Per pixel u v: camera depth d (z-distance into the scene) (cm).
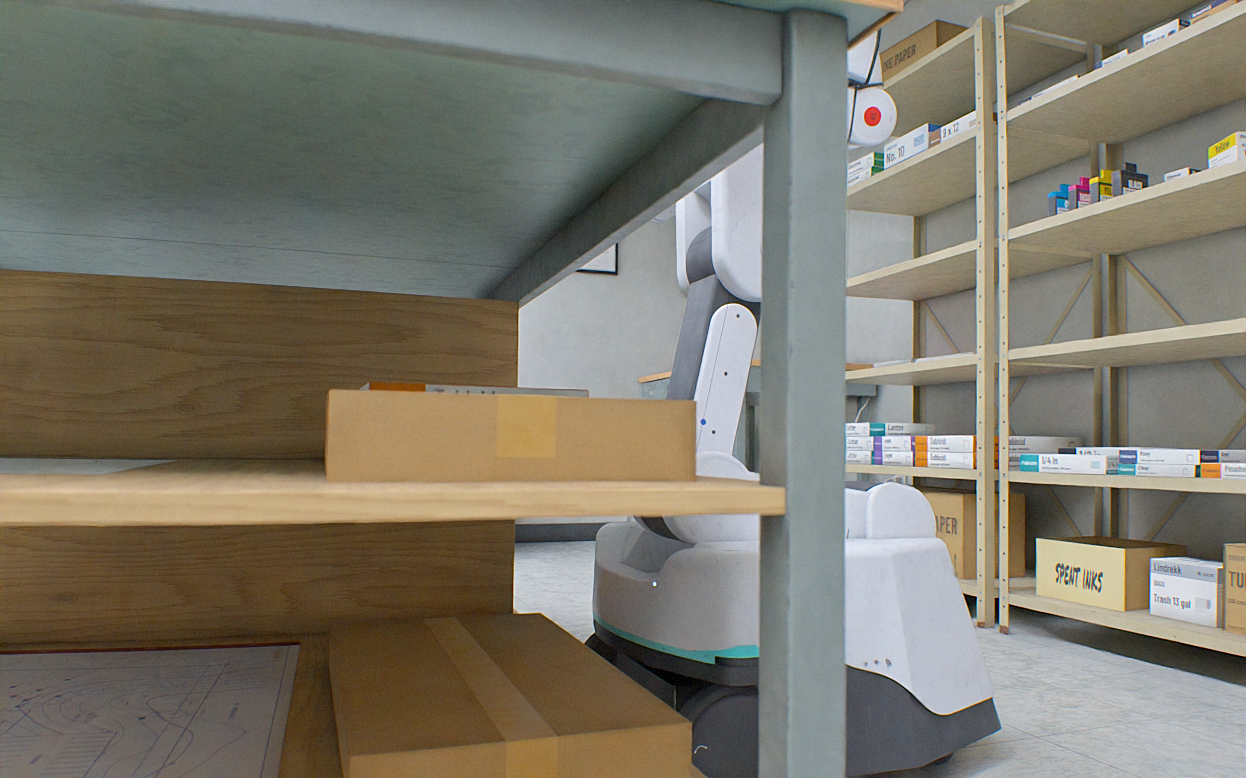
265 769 90.0
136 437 147.8
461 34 61.3
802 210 68.0
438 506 59.0
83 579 144.4
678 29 66.5
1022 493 316.4
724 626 124.6
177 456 149.7
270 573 153.8
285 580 154.5
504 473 71.6
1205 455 206.5
